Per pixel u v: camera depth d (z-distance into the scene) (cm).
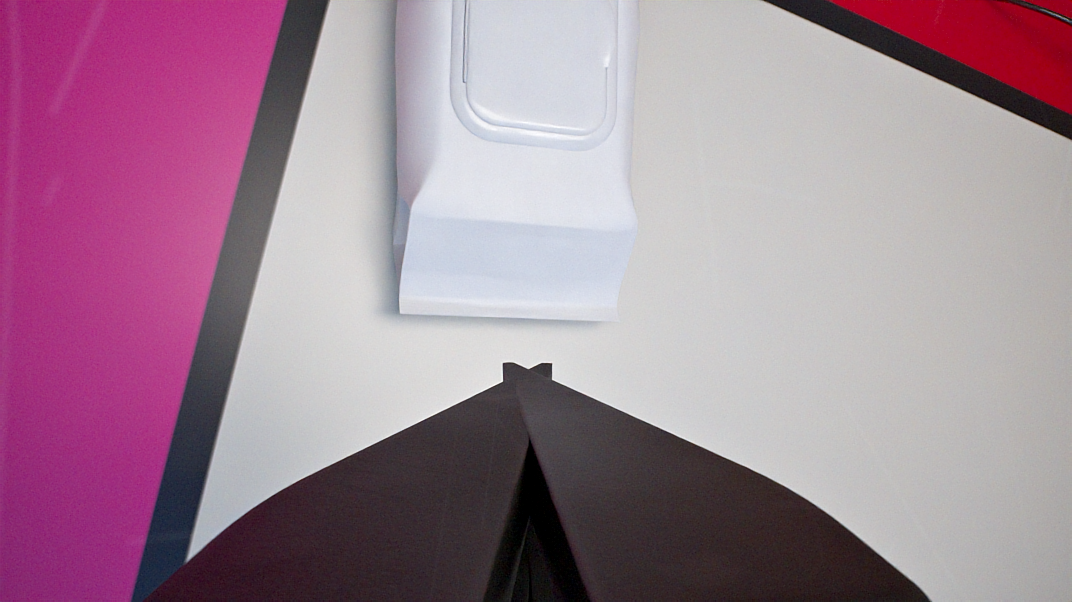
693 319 42.1
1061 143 52.6
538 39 34.3
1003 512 49.3
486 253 34.8
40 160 31.9
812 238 45.0
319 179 35.7
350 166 36.2
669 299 41.6
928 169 48.3
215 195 34.1
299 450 34.9
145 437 32.8
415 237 33.5
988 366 49.3
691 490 6.4
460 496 6.4
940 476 47.6
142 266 33.0
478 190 33.6
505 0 33.9
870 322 46.2
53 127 32.1
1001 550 49.1
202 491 33.4
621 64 36.1
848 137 46.2
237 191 34.4
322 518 5.8
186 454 33.3
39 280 31.7
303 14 35.7
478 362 37.9
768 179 44.1
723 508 6.0
